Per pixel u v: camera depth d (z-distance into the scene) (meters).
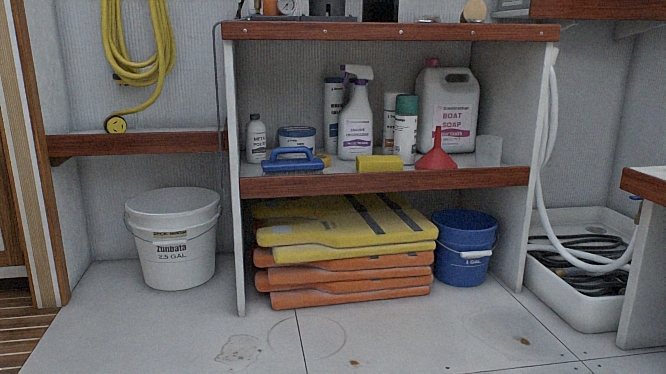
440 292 1.456
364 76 1.448
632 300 1.151
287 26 1.112
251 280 1.521
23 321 1.295
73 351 1.173
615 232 1.822
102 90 1.505
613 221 1.856
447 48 1.652
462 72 1.554
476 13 1.341
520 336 1.243
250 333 1.249
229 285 1.489
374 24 1.144
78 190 1.544
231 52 1.127
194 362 1.136
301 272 1.359
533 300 1.415
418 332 1.258
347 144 1.479
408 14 1.598
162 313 1.336
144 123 1.553
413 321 1.306
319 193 1.260
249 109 1.597
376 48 1.611
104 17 1.322
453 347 1.198
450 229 1.431
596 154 1.866
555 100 1.418
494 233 1.483
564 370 1.117
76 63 1.472
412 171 1.288
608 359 1.157
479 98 1.619
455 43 1.652
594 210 1.907
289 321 1.303
